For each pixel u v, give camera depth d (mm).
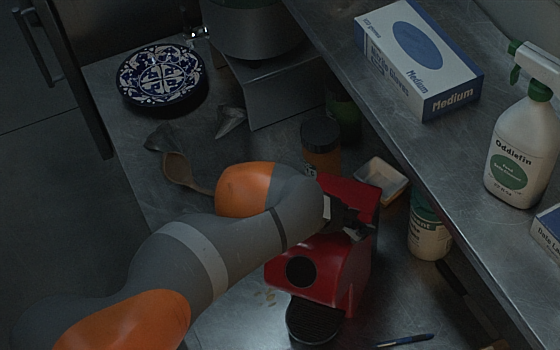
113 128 2012
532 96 993
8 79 3439
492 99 1287
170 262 1016
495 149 1094
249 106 1899
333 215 1320
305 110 2007
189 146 1961
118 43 2249
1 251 2893
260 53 1796
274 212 1117
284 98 1934
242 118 1998
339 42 1388
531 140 1033
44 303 970
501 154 1088
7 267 2849
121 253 2859
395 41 1298
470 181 1189
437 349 1598
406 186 1805
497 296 1099
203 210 1840
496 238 1126
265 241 1111
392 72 1285
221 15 1721
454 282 1674
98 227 2934
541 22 1217
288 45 1809
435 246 1668
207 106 2041
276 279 1424
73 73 2259
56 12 2085
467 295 1661
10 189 3067
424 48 1280
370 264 1669
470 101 1284
